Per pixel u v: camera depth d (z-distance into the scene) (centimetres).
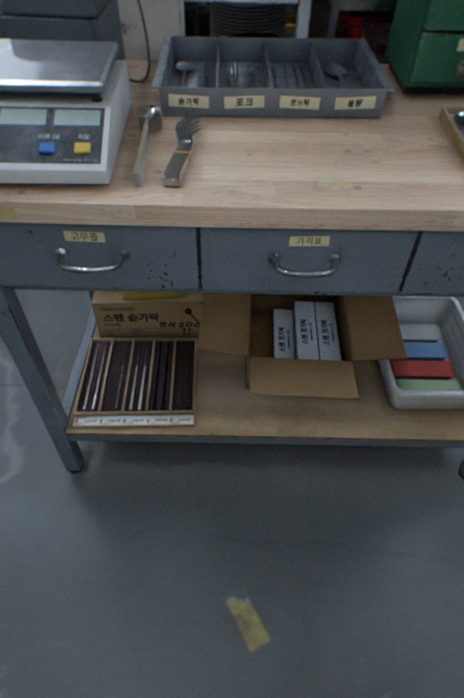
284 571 117.8
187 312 134.4
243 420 122.9
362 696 101.8
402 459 138.8
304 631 109.4
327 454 139.4
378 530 124.9
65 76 72.8
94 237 77.4
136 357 135.3
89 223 72.1
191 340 139.6
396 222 71.4
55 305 179.7
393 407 126.3
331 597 114.2
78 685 102.4
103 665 104.7
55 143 70.7
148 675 103.6
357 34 134.6
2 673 103.7
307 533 124.1
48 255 80.2
